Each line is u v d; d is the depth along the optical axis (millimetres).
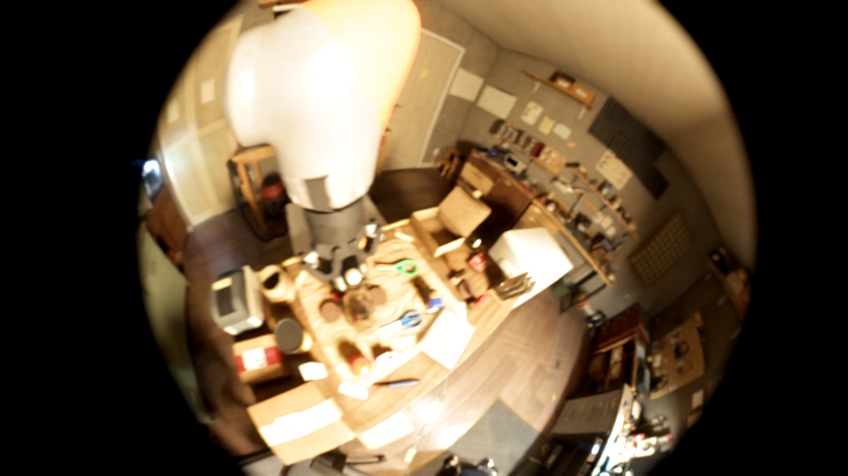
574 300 2053
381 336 453
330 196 127
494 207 2214
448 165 2884
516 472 475
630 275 1511
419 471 454
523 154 2255
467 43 1472
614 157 1372
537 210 1813
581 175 1638
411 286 604
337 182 122
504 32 1149
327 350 358
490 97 2243
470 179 2345
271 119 58
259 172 1089
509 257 1001
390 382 370
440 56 1509
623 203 1447
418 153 2677
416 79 1645
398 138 2224
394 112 1857
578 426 625
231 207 1011
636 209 1326
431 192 2560
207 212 720
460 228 779
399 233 739
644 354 882
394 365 409
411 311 537
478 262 773
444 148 2954
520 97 1936
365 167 139
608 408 557
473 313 617
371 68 74
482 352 1308
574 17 353
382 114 116
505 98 2092
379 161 1651
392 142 2210
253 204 902
